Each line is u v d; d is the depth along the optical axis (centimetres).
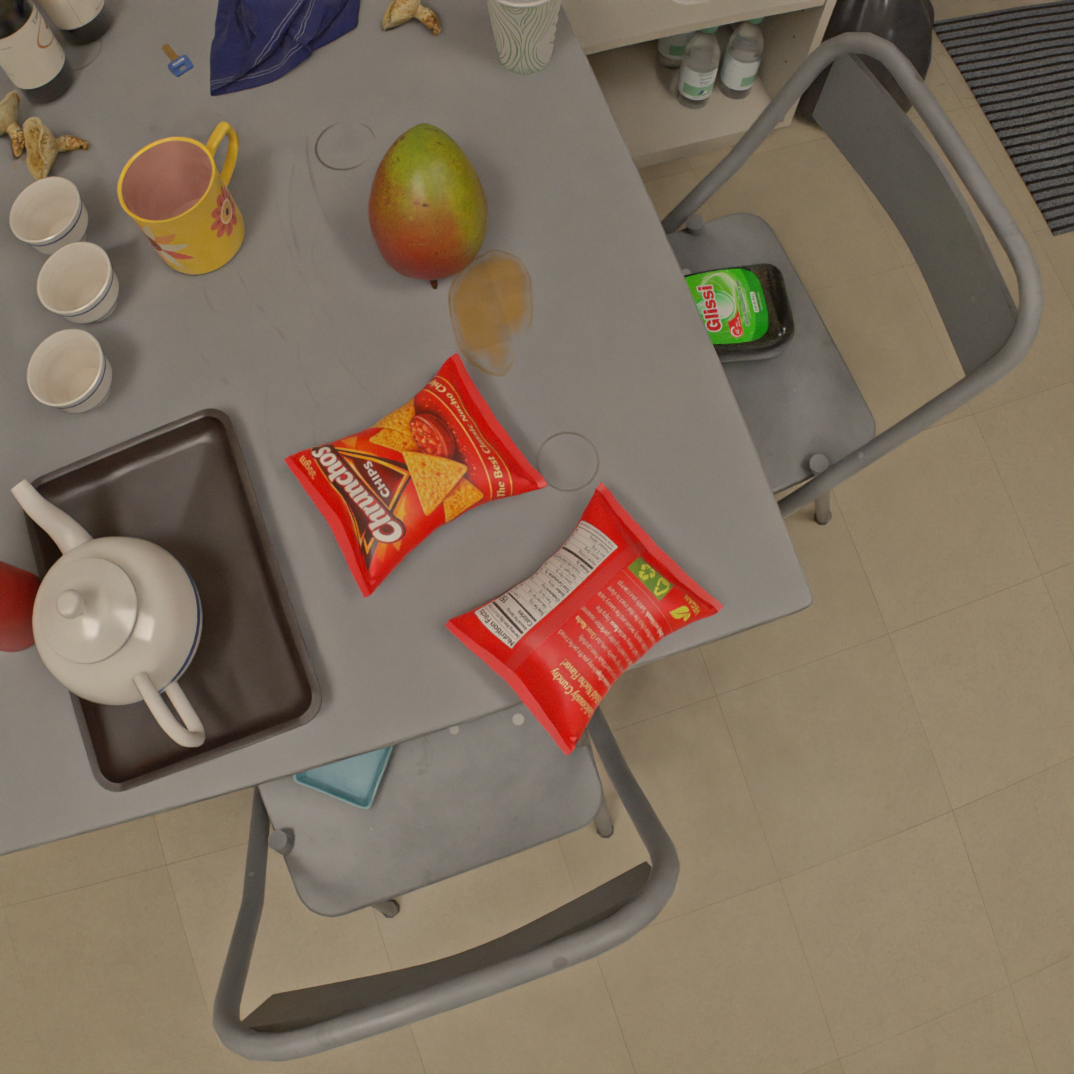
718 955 134.9
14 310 82.3
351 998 70.4
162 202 81.0
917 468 154.2
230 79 88.1
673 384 79.4
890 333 160.6
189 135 86.9
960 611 147.8
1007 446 155.1
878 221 166.6
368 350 80.5
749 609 74.4
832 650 146.6
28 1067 130.2
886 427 156.1
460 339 80.7
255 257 83.1
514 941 74.0
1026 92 174.5
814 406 109.0
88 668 63.7
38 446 78.7
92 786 71.2
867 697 144.6
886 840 138.8
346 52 89.1
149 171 77.0
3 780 71.3
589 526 71.6
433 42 89.3
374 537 70.6
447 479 71.5
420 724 72.4
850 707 144.2
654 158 167.7
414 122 86.7
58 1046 131.2
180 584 67.7
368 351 80.5
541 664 68.1
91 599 62.9
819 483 104.2
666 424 78.5
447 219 72.4
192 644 68.3
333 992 74.0
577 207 84.0
